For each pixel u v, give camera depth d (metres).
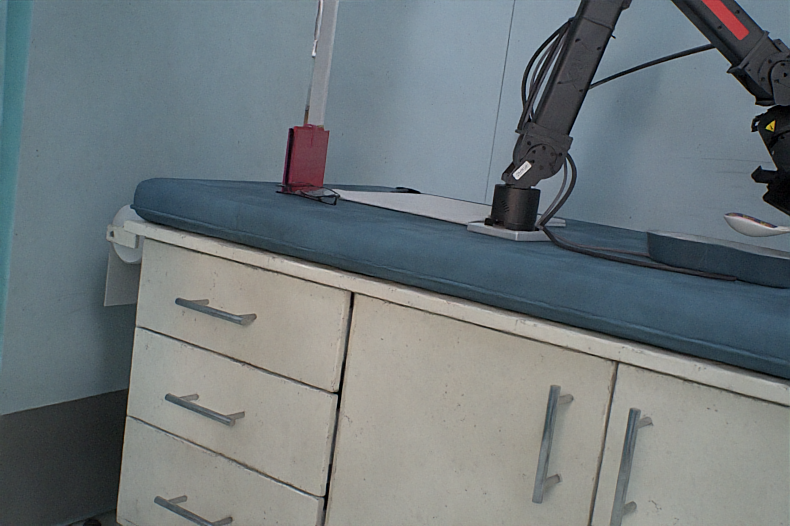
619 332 1.085
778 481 0.993
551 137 1.314
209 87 1.928
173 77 1.845
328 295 1.346
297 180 1.626
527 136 1.309
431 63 1.995
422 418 1.257
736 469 1.018
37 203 1.647
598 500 1.113
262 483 1.433
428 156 2.006
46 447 1.759
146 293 1.577
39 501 1.768
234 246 1.442
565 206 1.824
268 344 1.417
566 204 1.823
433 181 2.001
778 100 1.297
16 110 0.822
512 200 1.318
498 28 1.899
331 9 2.138
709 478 1.036
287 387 1.397
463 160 1.956
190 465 1.526
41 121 1.623
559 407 1.139
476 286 1.187
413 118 2.026
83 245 1.744
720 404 1.026
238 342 1.454
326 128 2.168
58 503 1.806
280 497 1.412
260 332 1.426
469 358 1.211
